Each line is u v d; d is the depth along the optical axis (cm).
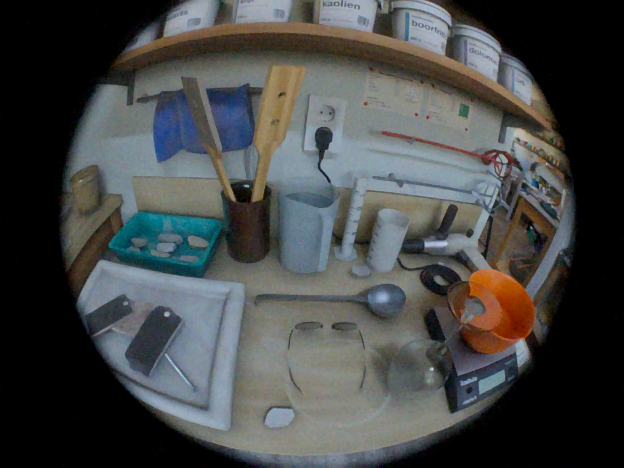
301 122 54.5
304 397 31.2
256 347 38.6
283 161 59.2
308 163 59.8
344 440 24.1
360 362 38.1
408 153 59.3
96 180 47.3
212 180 59.2
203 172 59.1
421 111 53.5
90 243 45.6
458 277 60.0
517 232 268.5
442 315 42.8
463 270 63.4
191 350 32.0
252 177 60.9
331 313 47.9
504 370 29.1
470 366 31.2
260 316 44.9
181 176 59.1
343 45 33.1
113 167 54.8
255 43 35.4
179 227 62.0
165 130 45.6
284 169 60.3
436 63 29.8
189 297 41.7
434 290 54.9
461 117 53.7
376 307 49.7
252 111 50.5
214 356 31.0
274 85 32.1
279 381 33.4
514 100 31.5
